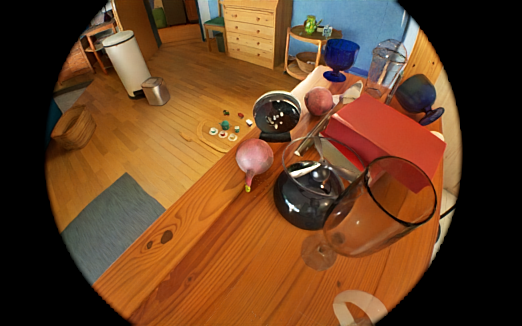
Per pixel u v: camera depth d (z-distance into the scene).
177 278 0.257
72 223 1.120
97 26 2.192
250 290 0.247
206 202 0.336
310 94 0.440
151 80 1.841
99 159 1.510
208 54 2.796
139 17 2.435
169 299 0.238
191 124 1.749
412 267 0.245
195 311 0.229
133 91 2.036
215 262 0.272
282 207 0.302
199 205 0.333
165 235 0.299
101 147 1.604
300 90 0.559
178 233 0.301
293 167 0.320
